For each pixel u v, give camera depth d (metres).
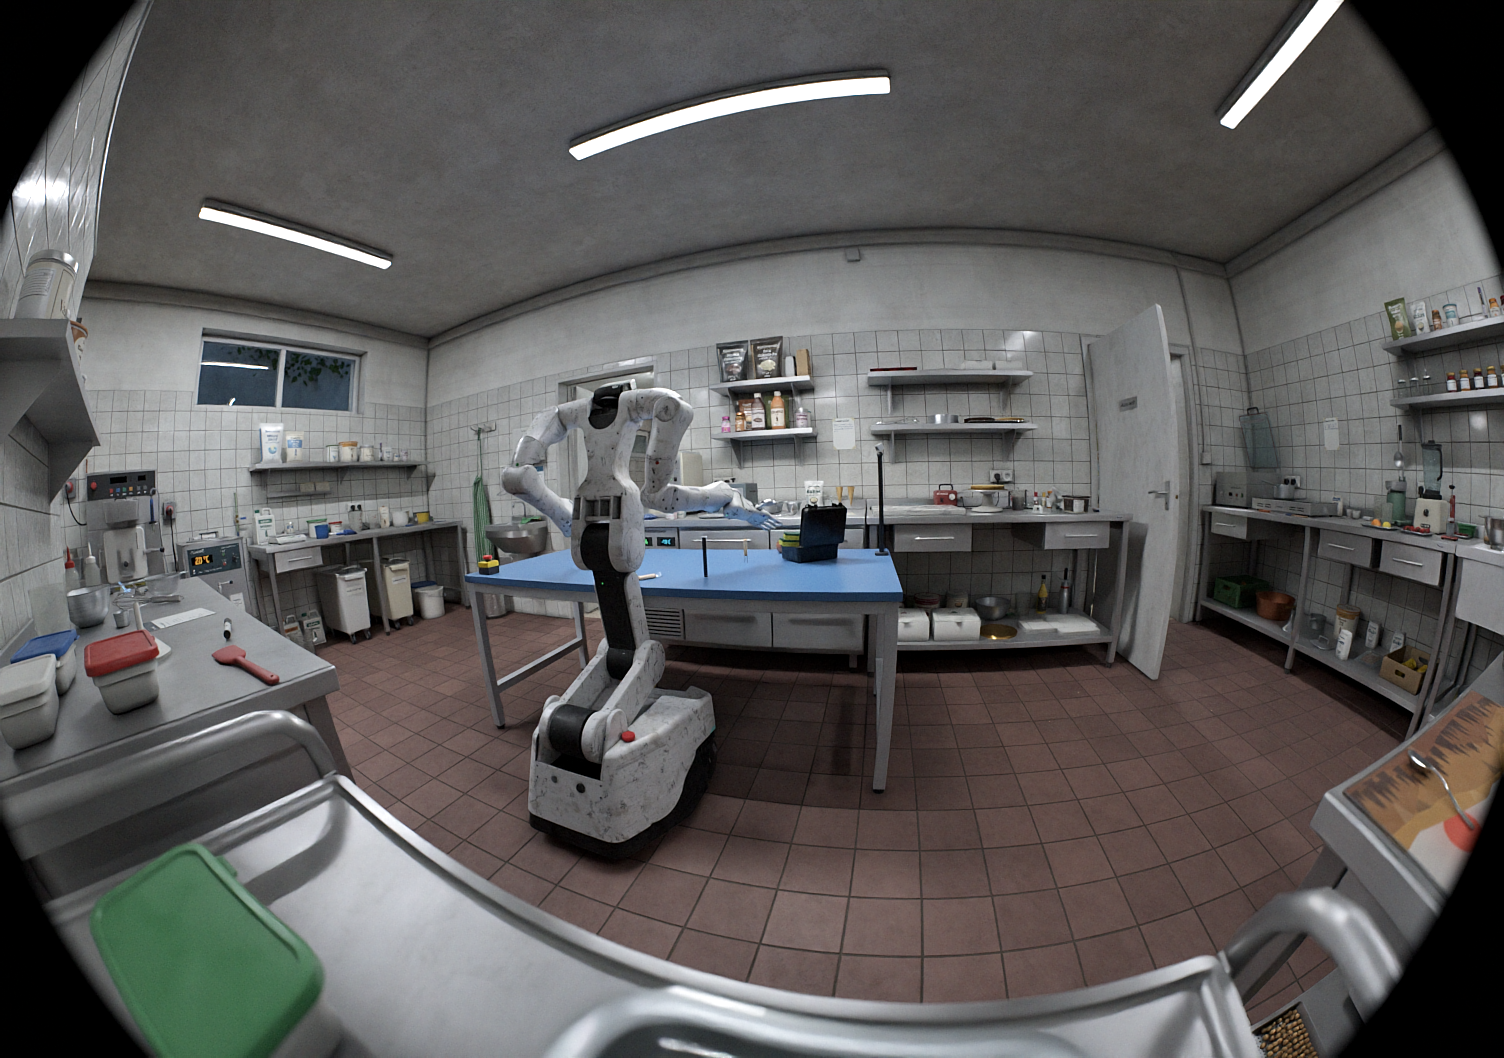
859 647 2.376
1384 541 0.557
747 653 2.888
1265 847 0.474
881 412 2.885
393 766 1.381
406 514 3.509
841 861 1.084
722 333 3.127
